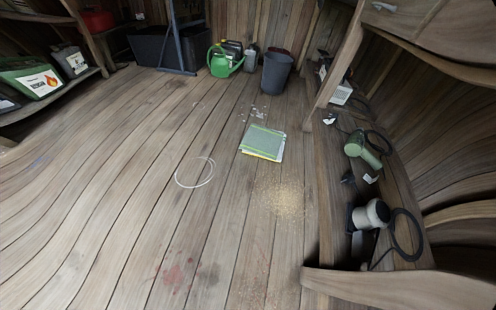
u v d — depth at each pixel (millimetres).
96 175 644
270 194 717
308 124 988
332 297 318
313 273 434
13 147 635
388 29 301
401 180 597
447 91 478
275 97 1282
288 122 1085
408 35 233
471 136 383
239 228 607
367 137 747
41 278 355
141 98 1060
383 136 781
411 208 507
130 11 1383
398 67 840
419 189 594
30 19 595
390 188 560
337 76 698
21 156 609
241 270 512
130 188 638
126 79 1223
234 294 461
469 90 403
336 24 1232
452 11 159
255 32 1443
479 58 129
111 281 406
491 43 124
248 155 849
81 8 955
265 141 912
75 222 493
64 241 436
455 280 111
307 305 453
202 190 688
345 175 538
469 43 138
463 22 147
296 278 511
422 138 627
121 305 368
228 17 1395
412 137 697
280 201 701
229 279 489
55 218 475
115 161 709
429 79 533
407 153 720
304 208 702
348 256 386
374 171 607
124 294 393
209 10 1351
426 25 201
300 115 1163
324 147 655
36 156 627
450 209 387
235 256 540
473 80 139
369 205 380
